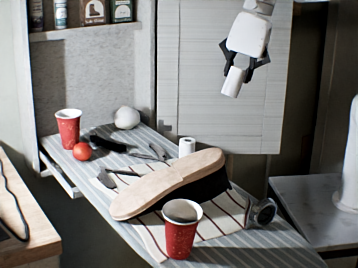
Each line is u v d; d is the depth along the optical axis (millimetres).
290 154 2362
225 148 1712
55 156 1423
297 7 2039
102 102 1700
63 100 1617
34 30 1436
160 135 1579
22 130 1558
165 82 1612
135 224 1094
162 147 1492
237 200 1201
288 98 2221
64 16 1470
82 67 1614
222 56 1589
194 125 1678
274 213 1088
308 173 2421
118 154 1439
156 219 1116
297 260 975
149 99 1666
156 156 1432
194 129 1684
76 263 1886
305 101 2293
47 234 1036
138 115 1594
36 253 998
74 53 1582
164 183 1113
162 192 1087
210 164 1110
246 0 1199
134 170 1343
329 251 1089
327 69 2041
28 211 1120
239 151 1719
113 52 1658
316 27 2170
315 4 2119
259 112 1669
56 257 1081
